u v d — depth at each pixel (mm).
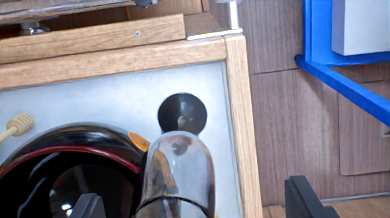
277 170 1428
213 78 399
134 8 891
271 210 1438
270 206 1464
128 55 373
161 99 407
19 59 415
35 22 475
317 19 1105
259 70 1307
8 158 317
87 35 405
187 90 404
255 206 424
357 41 1023
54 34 406
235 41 366
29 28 471
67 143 303
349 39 1022
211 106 409
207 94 405
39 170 397
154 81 401
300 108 1348
